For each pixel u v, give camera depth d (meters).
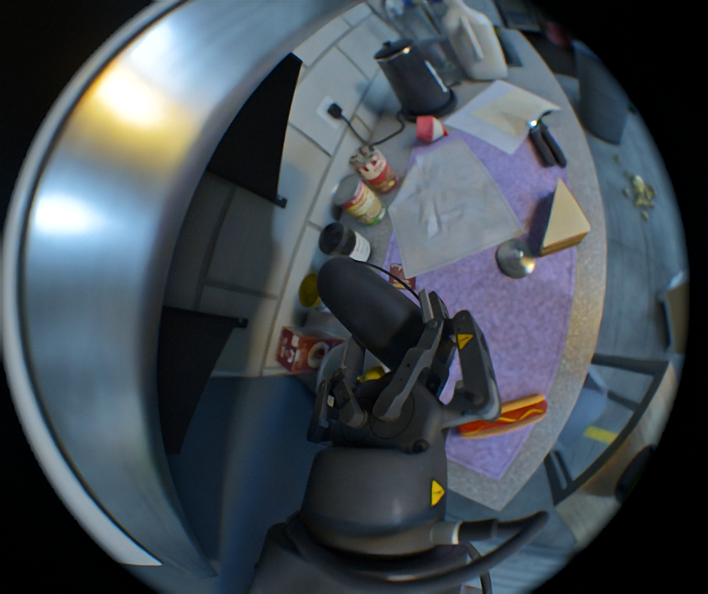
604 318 0.459
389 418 0.093
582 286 0.167
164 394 0.130
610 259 0.439
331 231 0.384
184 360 0.198
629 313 0.314
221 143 0.199
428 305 0.134
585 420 0.326
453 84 0.308
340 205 0.393
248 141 0.192
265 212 0.402
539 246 0.223
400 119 0.463
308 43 0.270
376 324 0.167
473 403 0.066
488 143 0.287
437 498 0.052
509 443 0.194
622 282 0.369
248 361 0.465
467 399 0.070
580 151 0.140
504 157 0.265
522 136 0.226
